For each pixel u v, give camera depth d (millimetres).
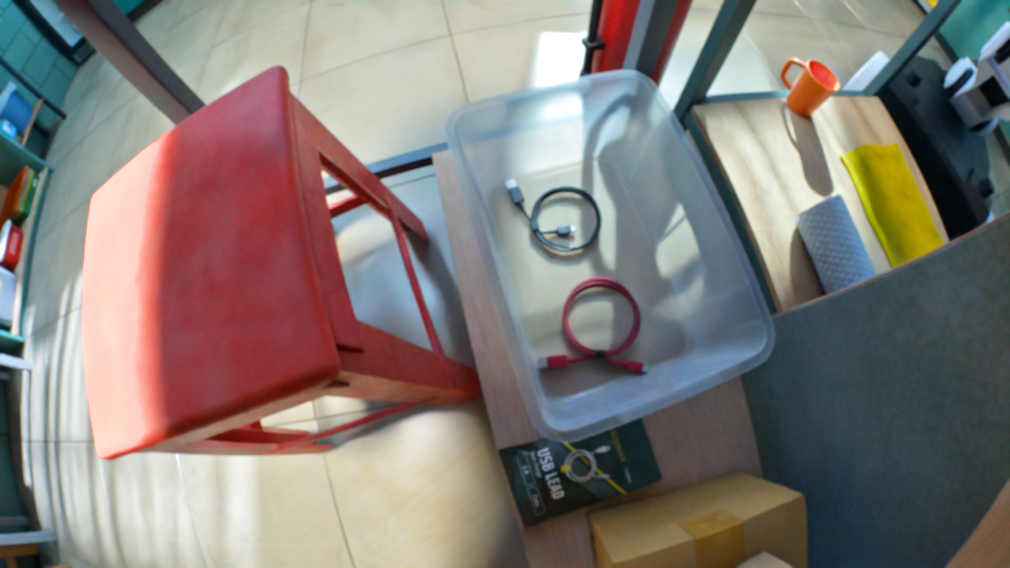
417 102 783
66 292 696
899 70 491
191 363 192
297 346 195
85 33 151
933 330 178
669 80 789
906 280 203
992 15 490
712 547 259
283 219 216
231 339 196
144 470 565
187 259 212
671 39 514
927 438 178
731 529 263
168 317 201
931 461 170
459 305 659
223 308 202
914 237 492
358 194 503
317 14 909
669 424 431
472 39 835
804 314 342
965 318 146
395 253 689
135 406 183
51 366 629
